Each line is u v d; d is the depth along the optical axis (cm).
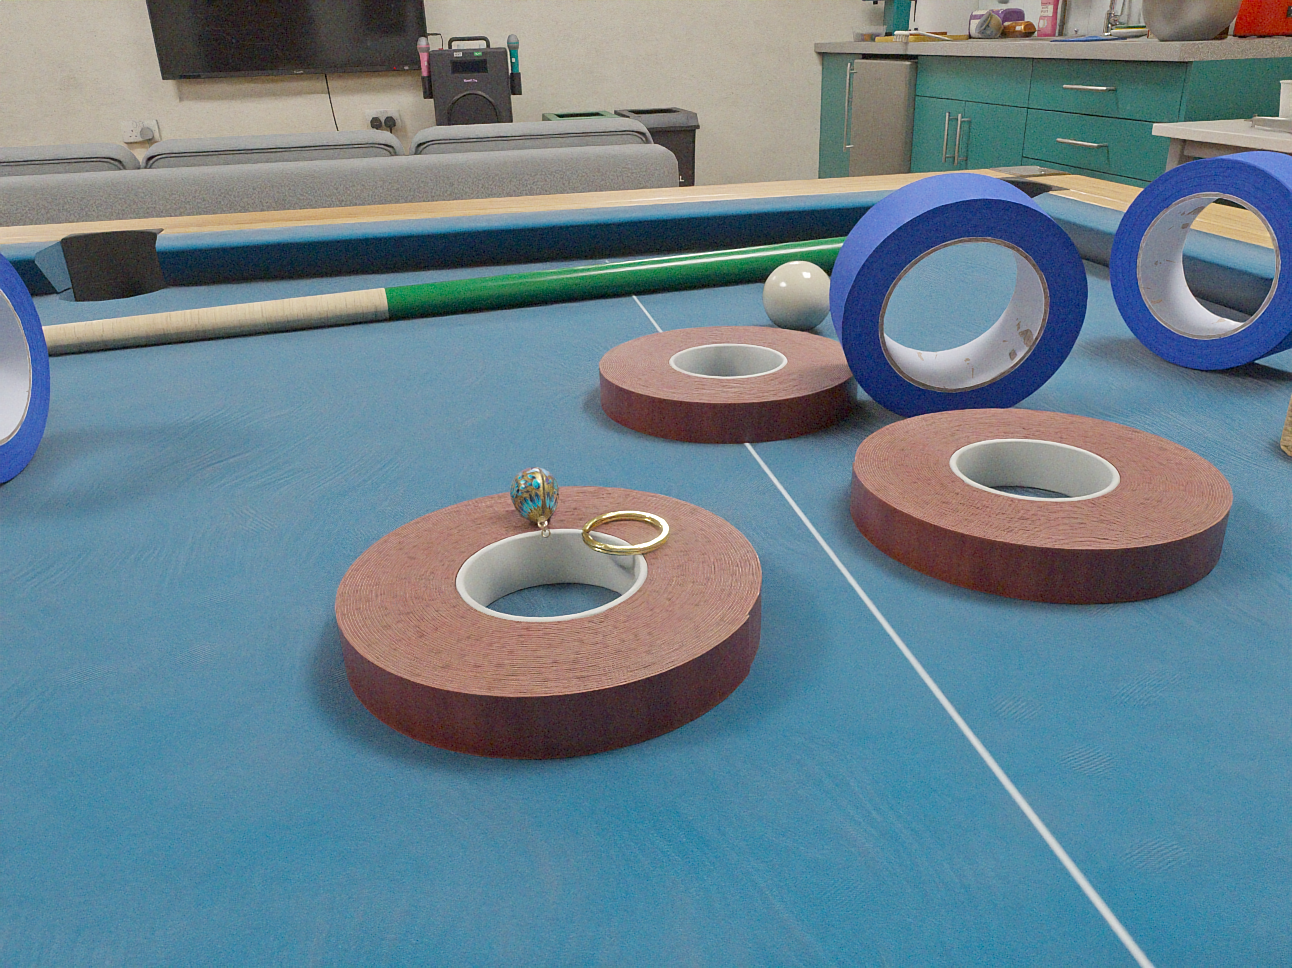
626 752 29.2
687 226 93.8
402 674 29.3
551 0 448.2
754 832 26.1
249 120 445.0
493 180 199.4
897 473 41.3
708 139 483.9
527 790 27.8
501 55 418.6
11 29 416.0
